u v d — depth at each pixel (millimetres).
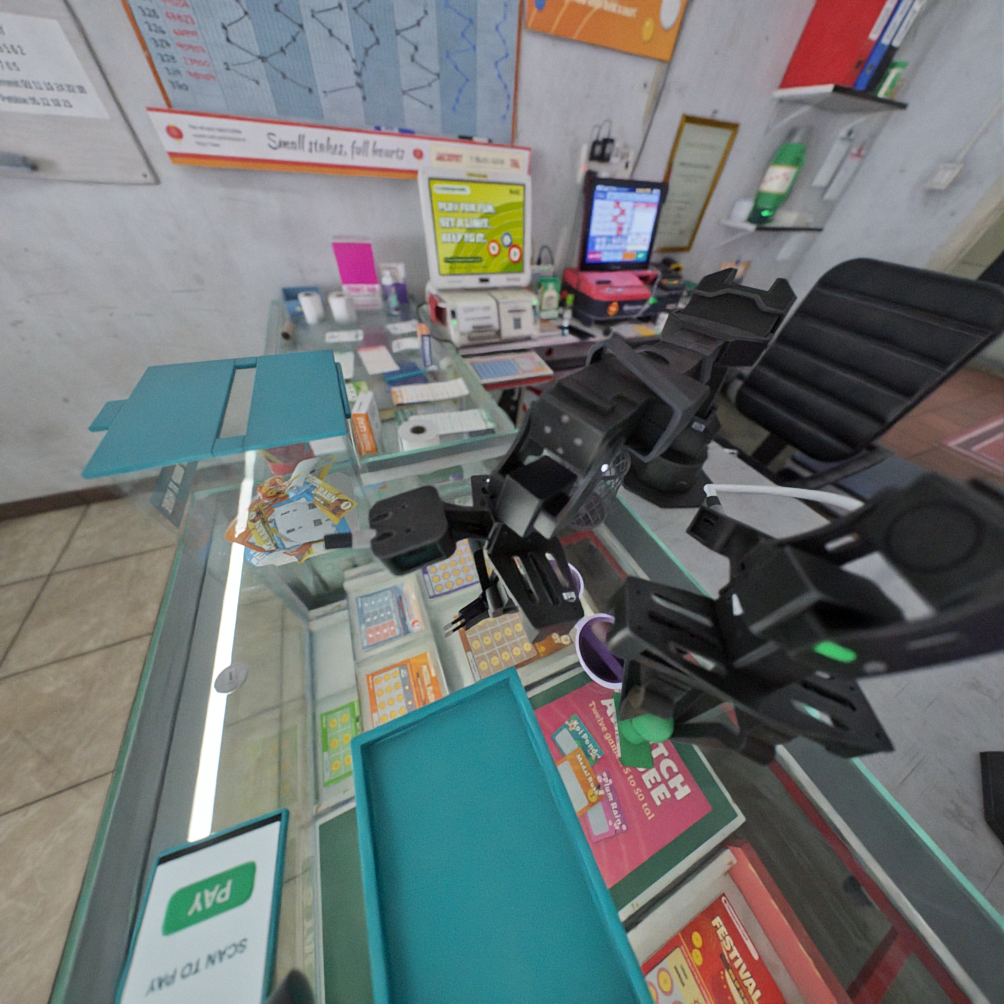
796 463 1766
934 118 1605
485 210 1040
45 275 1001
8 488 1336
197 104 897
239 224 1085
